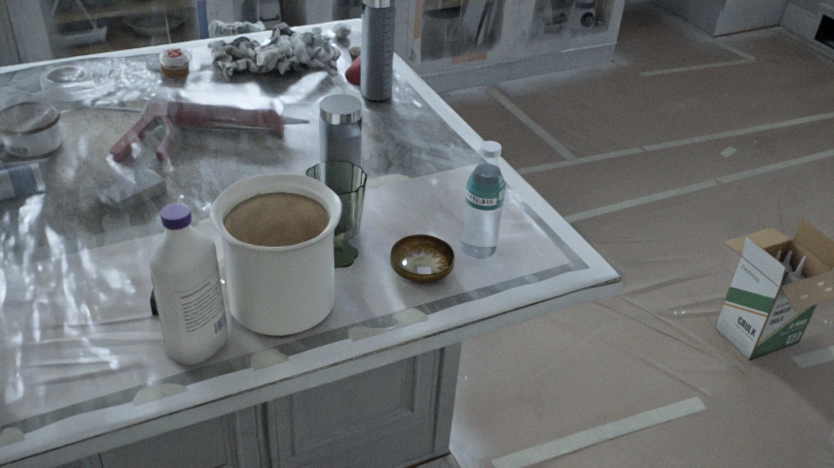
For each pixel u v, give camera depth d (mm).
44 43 2925
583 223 3052
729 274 2858
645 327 2623
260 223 1272
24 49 2909
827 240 2425
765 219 3133
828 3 4367
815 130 3709
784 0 4551
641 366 2486
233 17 3172
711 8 4460
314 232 1276
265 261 1130
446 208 1509
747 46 4404
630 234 3013
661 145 3531
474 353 2492
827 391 2446
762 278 2403
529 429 2272
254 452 1848
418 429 2092
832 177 3397
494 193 1313
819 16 4411
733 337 2567
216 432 1772
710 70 4147
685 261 2903
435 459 2179
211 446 1790
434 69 3725
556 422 2297
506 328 2586
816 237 2457
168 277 1071
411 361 1912
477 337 2547
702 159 3461
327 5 3314
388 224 1461
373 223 1461
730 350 2560
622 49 4291
